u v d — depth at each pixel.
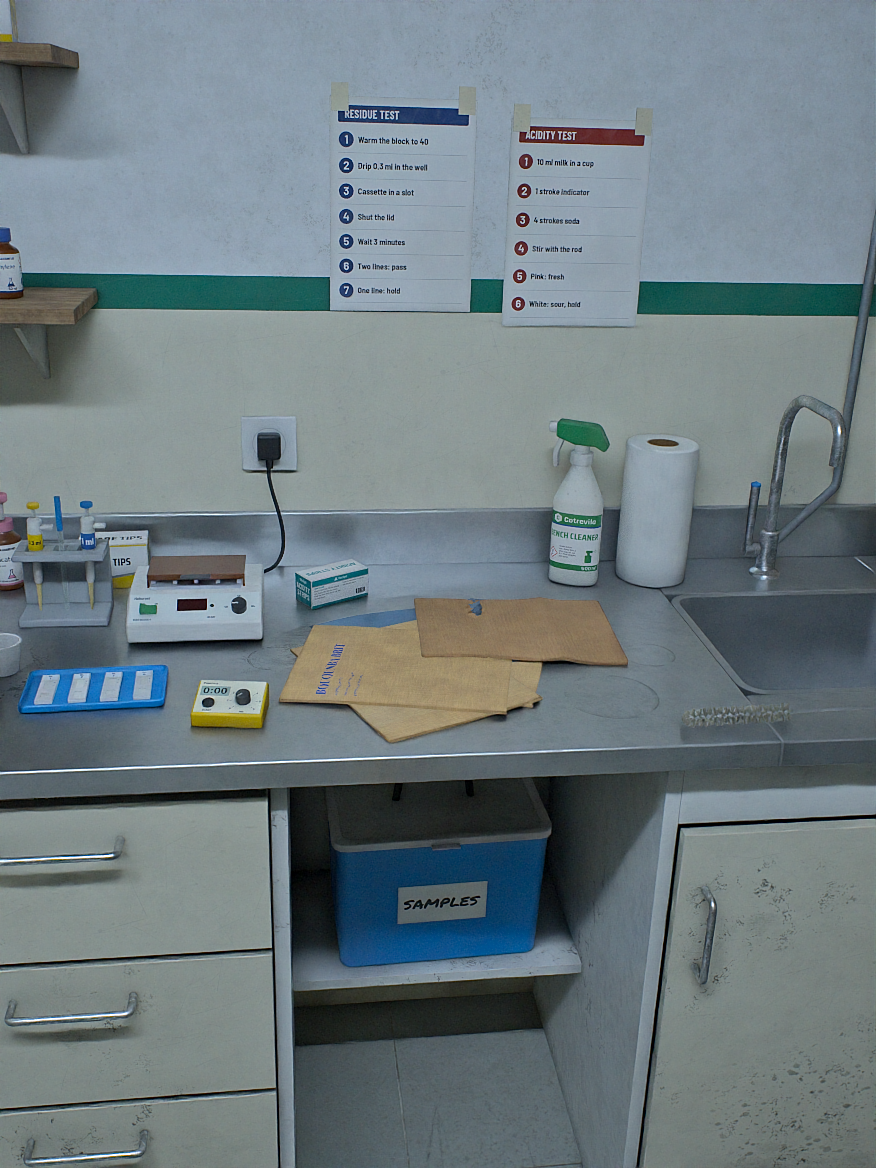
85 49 1.558
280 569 1.834
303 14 1.576
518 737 1.354
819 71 1.689
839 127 1.721
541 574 1.847
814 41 1.672
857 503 1.953
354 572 1.712
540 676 1.505
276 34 1.581
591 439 1.725
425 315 1.745
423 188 1.674
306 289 1.709
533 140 1.669
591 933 1.790
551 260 1.735
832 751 1.377
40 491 1.769
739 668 1.829
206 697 1.369
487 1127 1.942
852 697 1.475
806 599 1.807
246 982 1.419
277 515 1.809
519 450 1.843
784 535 1.869
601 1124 1.753
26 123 1.579
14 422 1.727
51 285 1.662
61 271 1.657
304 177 1.652
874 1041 1.587
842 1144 1.653
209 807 1.323
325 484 1.823
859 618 1.829
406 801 1.848
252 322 1.717
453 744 1.334
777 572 1.864
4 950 1.358
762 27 1.657
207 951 1.395
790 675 1.845
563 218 1.715
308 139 1.634
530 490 1.870
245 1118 1.498
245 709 1.354
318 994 2.187
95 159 1.609
